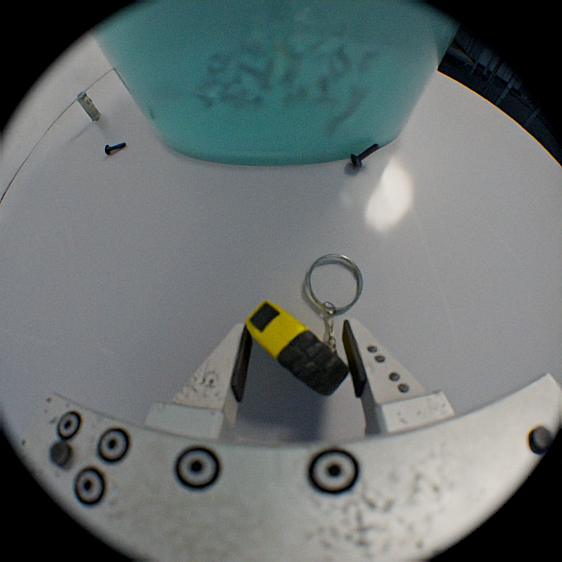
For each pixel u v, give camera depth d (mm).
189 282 118
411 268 116
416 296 112
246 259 120
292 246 121
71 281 121
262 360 107
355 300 110
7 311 117
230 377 68
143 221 129
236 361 76
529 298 107
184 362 107
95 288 119
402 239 121
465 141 147
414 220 124
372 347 74
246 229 124
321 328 110
